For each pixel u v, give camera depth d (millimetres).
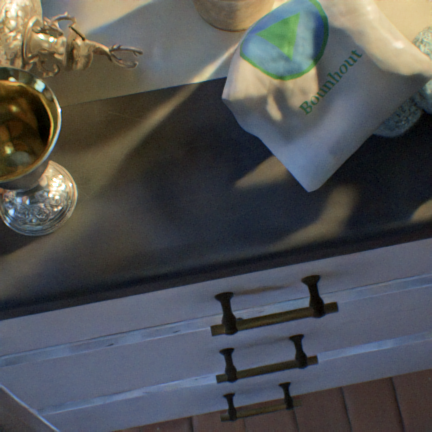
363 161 775
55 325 855
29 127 703
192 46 810
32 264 755
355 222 758
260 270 780
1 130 705
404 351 1292
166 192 771
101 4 825
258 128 723
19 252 759
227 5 761
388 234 760
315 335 1095
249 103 711
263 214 764
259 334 1037
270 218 762
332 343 1154
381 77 722
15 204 752
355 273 882
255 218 763
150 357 1041
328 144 737
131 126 790
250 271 777
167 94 798
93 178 777
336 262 837
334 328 1079
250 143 783
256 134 728
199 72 803
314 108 727
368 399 1627
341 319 1045
